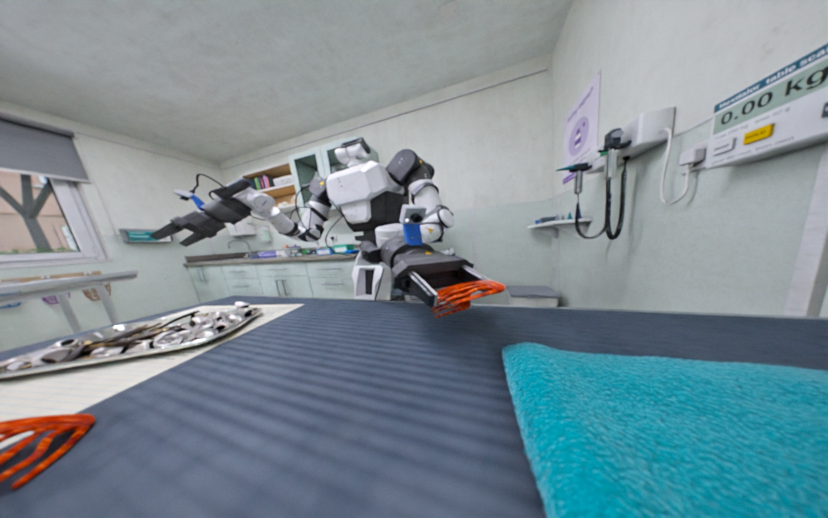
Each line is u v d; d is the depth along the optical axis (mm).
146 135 1769
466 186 1558
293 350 245
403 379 180
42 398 189
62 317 1441
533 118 1333
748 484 80
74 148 1517
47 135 1424
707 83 447
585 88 912
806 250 316
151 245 1854
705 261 472
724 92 418
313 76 1284
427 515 90
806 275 318
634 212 674
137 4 861
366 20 985
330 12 941
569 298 1214
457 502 93
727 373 138
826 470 83
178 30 970
